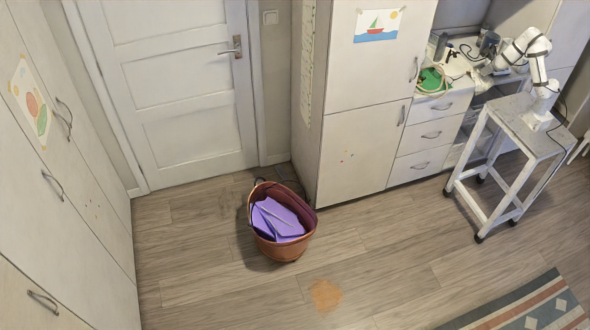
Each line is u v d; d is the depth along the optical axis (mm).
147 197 2572
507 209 2504
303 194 2605
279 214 2280
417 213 2497
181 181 2628
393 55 1672
